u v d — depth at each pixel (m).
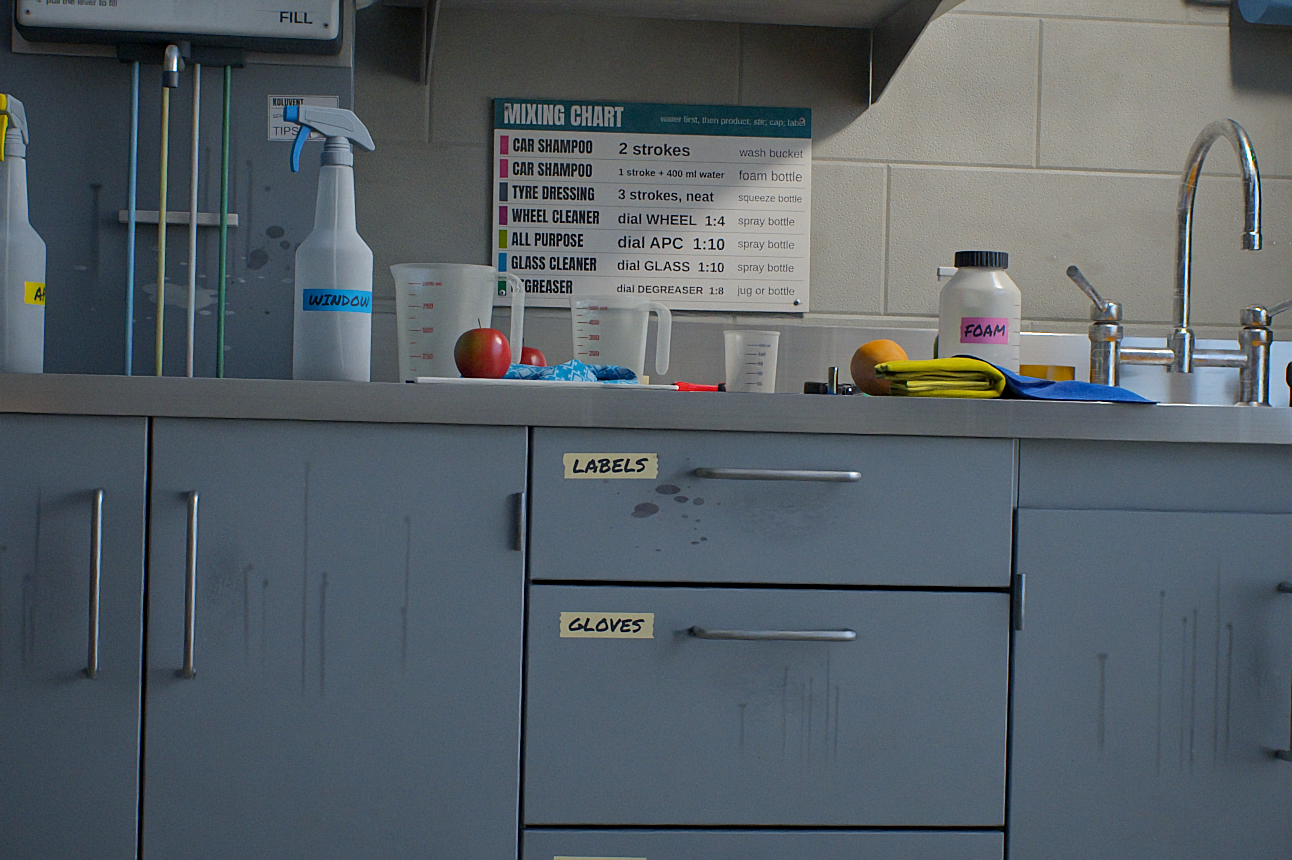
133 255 2.885
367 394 2.481
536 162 3.159
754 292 3.198
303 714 2.490
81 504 2.459
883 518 2.568
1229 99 3.289
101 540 2.423
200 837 2.477
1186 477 2.633
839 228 3.220
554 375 2.670
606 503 2.529
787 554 2.554
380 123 3.140
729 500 2.546
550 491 2.521
